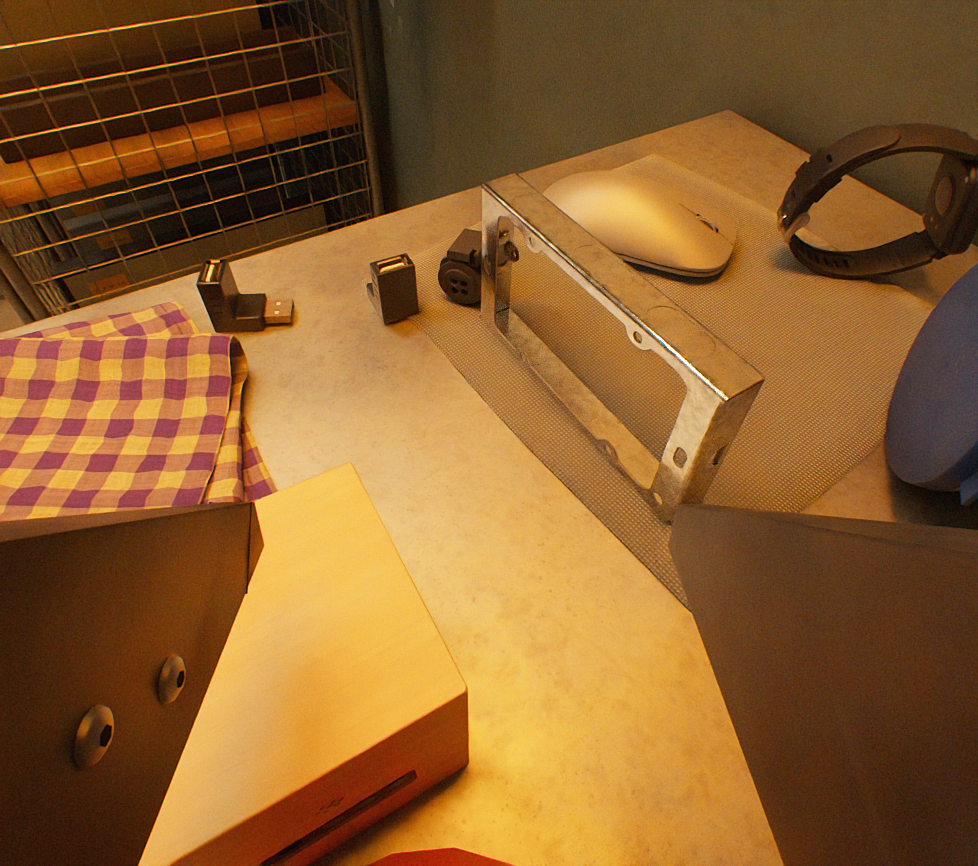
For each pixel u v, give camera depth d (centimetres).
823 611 7.0
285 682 13.0
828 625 6.9
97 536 6.7
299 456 25.0
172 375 25.7
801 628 7.4
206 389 25.5
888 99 37.6
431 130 91.7
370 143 104.2
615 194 32.6
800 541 7.5
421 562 22.2
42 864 5.9
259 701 12.8
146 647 7.7
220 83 95.9
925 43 34.9
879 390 27.9
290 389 27.3
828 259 33.7
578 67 59.8
